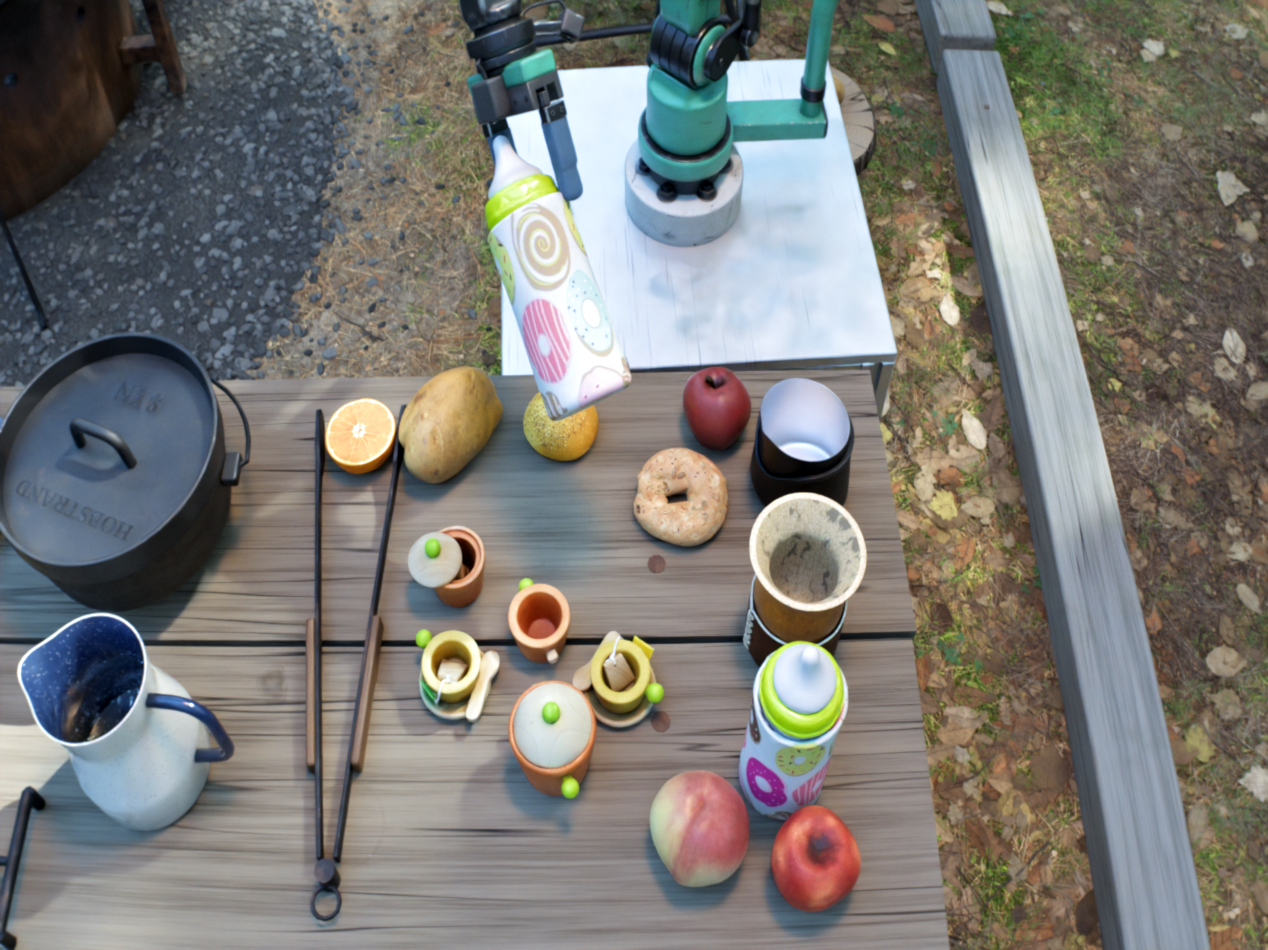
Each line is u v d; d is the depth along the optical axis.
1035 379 2.091
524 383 1.206
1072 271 2.344
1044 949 1.663
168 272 2.340
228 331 2.252
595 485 1.143
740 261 1.343
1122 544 1.915
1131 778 1.706
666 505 1.103
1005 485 2.078
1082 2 2.817
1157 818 1.673
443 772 0.995
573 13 0.938
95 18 2.402
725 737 1.012
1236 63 2.716
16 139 2.324
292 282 2.324
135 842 0.957
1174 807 1.681
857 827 0.971
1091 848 1.722
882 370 1.299
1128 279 2.337
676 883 0.947
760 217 1.379
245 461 1.039
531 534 1.115
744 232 1.367
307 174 2.478
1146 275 2.343
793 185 1.407
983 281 2.307
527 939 0.924
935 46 2.630
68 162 2.459
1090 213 2.434
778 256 1.348
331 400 1.195
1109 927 1.639
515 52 0.895
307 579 1.089
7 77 2.315
